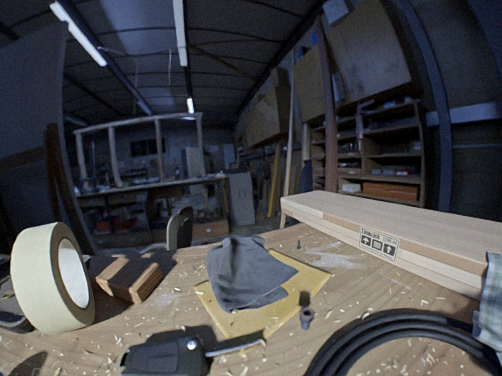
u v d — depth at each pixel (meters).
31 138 0.374
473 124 0.471
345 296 0.132
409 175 0.801
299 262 0.207
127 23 1.368
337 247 0.233
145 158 6.290
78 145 1.930
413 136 0.921
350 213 0.263
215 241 2.119
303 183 1.879
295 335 0.099
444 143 0.478
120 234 1.802
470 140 0.511
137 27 1.517
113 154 2.241
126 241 1.837
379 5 0.600
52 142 0.418
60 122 0.456
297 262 0.208
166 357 0.066
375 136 1.174
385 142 1.184
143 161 6.265
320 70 1.410
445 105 0.431
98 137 5.383
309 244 0.259
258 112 3.254
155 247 0.847
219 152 7.399
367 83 0.968
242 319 0.122
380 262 0.169
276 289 0.160
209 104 5.315
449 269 0.086
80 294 0.097
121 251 1.719
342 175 1.366
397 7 0.630
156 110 5.212
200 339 0.097
